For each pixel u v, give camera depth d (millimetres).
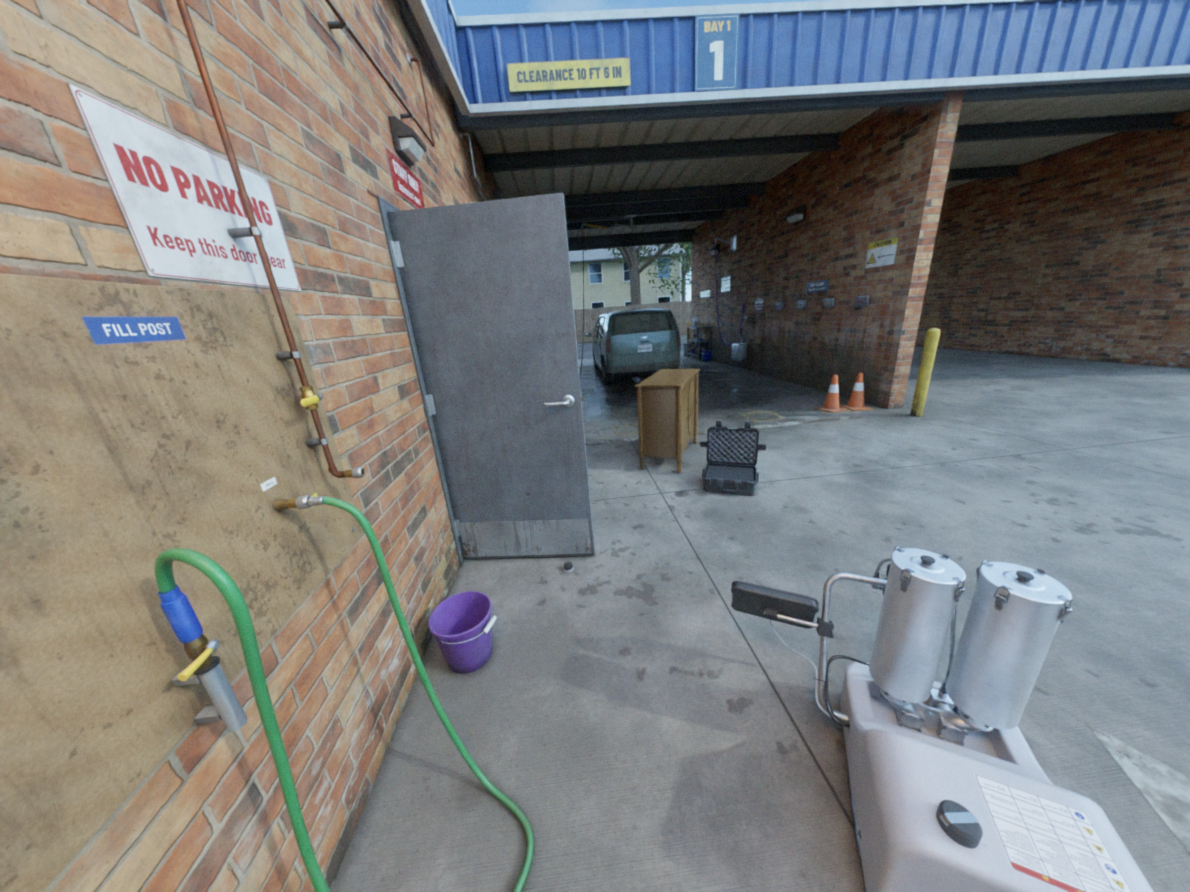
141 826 629
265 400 954
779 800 1144
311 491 1087
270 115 1098
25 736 500
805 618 1349
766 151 5099
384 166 1847
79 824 543
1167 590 1771
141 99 745
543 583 2166
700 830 1093
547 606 1991
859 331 5141
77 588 566
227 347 861
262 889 833
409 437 1823
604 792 1198
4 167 546
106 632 595
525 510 2286
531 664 1664
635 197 6918
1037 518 2380
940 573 1009
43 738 516
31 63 587
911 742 949
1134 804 1072
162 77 791
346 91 1550
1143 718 1276
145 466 672
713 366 9227
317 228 1266
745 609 1470
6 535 501
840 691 1443
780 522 2565
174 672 686
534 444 2141
